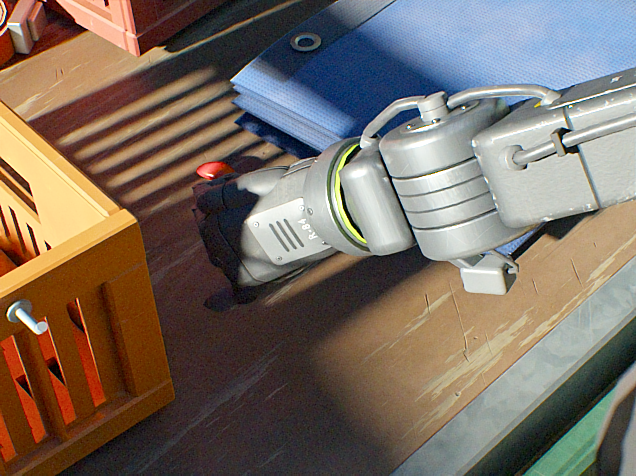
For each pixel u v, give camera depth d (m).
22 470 0.761
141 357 0.771
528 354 0.843
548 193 0.636
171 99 1.028
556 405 0.843
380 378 0.835
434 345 0.852
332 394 0.828
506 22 0.986
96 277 0.706
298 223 0.743
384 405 0.821
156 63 1.059
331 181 0.712
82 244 0.689
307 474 0.789
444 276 0.892
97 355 0.758
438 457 0.793
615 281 0.882
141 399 0.794
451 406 0.818
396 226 0.692
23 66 1.063
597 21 0.973
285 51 0.977
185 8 1.059
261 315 0.875
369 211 0.693
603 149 0.617
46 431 0.769
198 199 0.769
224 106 1.020
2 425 0.802
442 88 0.944
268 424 0.815
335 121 0.930
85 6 1.061
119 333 0.747
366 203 0.692
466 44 0.974
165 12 1.051
